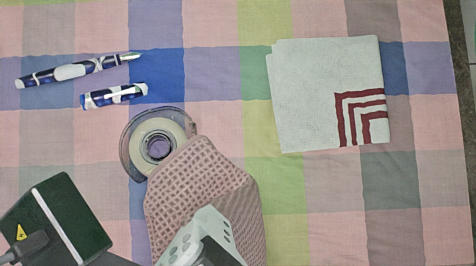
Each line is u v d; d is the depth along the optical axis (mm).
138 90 620
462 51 648
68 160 620
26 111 631
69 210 291
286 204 612
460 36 652
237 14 655
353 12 656
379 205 612
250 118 630
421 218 609
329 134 622
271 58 641
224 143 625
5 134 626
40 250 294
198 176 588
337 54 641
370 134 619
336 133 622
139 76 640
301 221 608
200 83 638
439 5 659
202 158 589
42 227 288
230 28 651
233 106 633
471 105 636
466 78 642
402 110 633
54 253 289
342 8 657
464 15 1424
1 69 641
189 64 643
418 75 641
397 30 652
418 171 619
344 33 651
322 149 624
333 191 615
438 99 636
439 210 611
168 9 656
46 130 627
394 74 641
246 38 649
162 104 633
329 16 655
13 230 301
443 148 625
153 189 587
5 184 615
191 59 644
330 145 618
